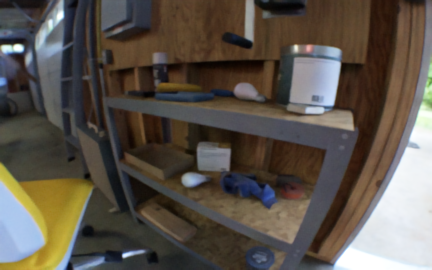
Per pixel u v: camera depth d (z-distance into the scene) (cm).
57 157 169.3
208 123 40.7
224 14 60.4
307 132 29.3
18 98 437.6
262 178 68.2
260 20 54.6
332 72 37.9
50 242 29.0
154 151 89.8
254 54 60.2
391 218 93.8
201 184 63.6
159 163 77.5
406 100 40.4
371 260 66.9
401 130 43.4
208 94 51.7
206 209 52.0
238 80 78.1
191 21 69.1
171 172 67.5
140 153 84.9
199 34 69.3
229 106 42.3
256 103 48.8
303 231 35.3
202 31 68.1
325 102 40.6
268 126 32.9
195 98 47.1
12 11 251.8
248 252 61.4
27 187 44.8
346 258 70.7
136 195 120.6
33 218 23.1
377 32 44.1
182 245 71.9
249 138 84.8
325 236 74.2
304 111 32.7
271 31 54.1
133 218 98.8
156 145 88.6
